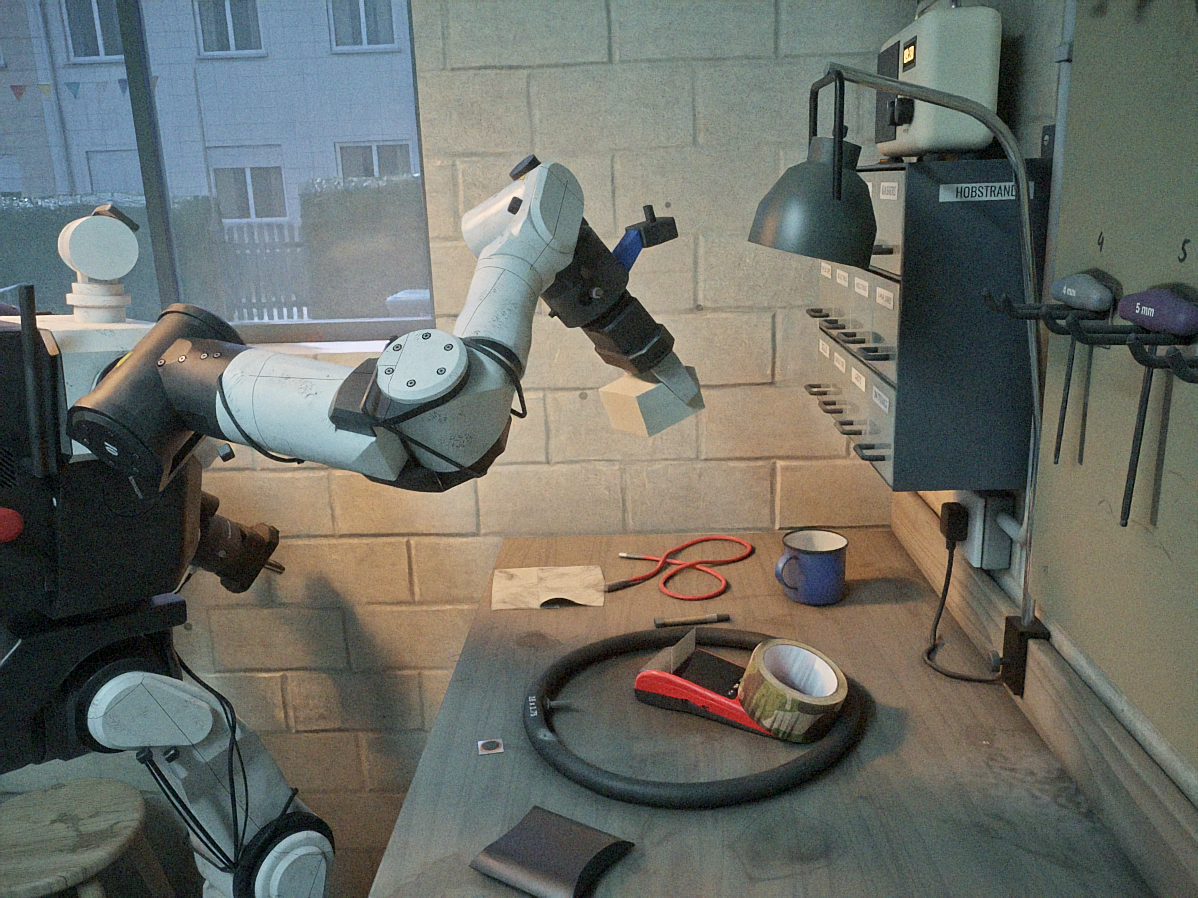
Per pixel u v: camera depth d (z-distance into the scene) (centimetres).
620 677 113.8
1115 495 80.3
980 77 101.9
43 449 93.2
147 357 88.9
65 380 94.4
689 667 107.0
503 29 147.4
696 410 109.2
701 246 154.5
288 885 126.4
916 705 105.7
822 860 82.3
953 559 125.6
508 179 153.0
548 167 95.9
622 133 150.6
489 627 127.9
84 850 157.3
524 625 128.1
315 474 166.6
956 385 100.3
